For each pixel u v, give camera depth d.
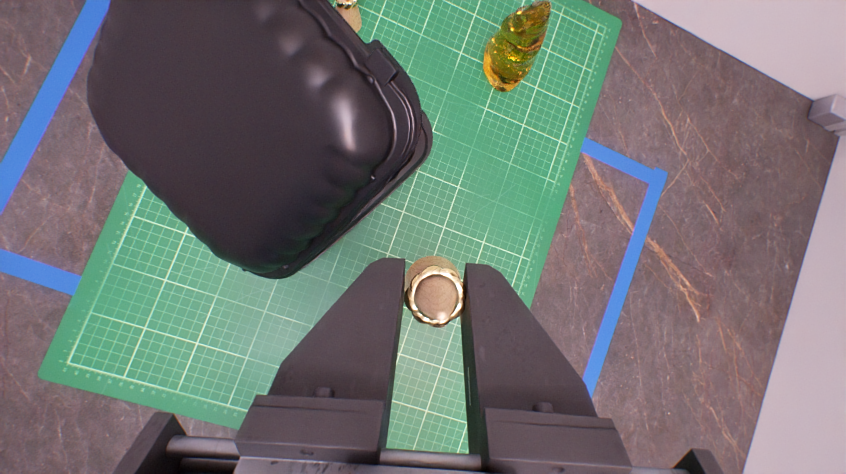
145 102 0.253
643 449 0.447
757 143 0.491
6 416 0.337
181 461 0.100
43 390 0.343
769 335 0.484
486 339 0.123
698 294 0.467
